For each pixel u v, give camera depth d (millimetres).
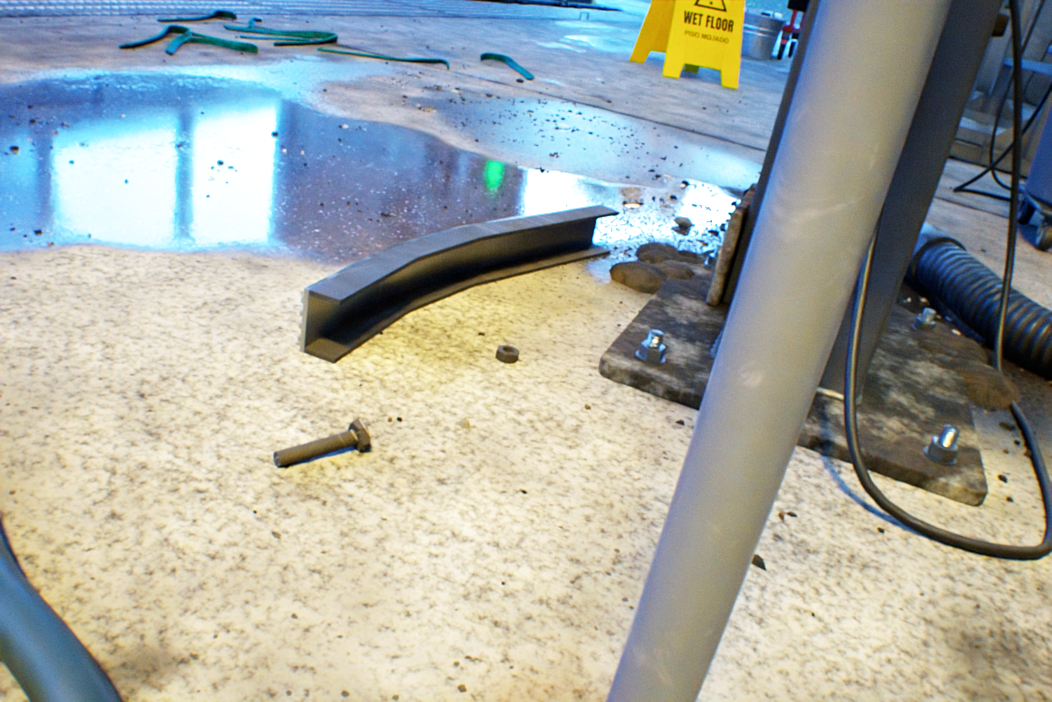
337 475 478
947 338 843
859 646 422
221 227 804
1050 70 2336
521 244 853
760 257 195
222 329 614
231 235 789
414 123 1407
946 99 565
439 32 2929
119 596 365
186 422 497
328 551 419
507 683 362
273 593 385
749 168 1594
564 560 446
